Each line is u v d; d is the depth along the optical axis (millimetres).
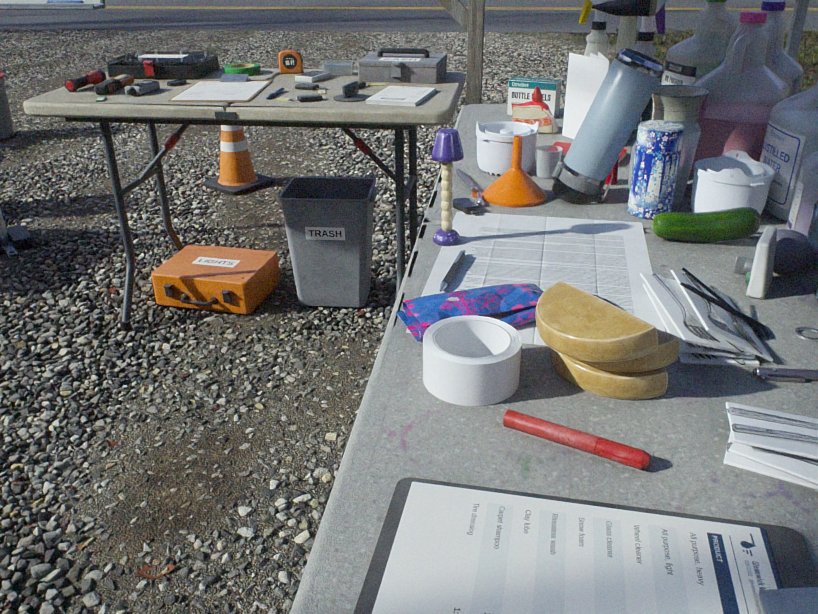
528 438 680
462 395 722
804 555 546
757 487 618
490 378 713
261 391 2087
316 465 1803
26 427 1950
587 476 632
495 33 9078
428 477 633
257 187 3718
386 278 2788
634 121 1180
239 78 2273
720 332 782
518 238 1116
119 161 4196
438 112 1910
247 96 2068
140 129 4864
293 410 2002
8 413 2016
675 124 1146
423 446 671
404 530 572
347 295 2507
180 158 4241
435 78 2224
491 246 1089
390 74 2246
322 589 527
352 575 538
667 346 716
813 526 577
